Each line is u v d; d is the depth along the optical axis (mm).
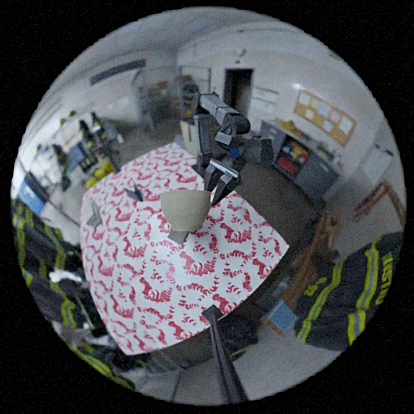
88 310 300
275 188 1803
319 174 1265
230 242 449
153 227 470
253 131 2534
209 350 534
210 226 486
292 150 1590
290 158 1870
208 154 541
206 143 487
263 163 237
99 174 1551
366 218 334
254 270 383
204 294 333
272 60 699
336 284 248
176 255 411
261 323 717
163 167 699
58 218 1156
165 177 645
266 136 1783
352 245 426
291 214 1515
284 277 917
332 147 1091
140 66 1511
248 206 550
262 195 1695
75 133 1688
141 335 192
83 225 427
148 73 2031
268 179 1921
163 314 273
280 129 1449
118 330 171
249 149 249
